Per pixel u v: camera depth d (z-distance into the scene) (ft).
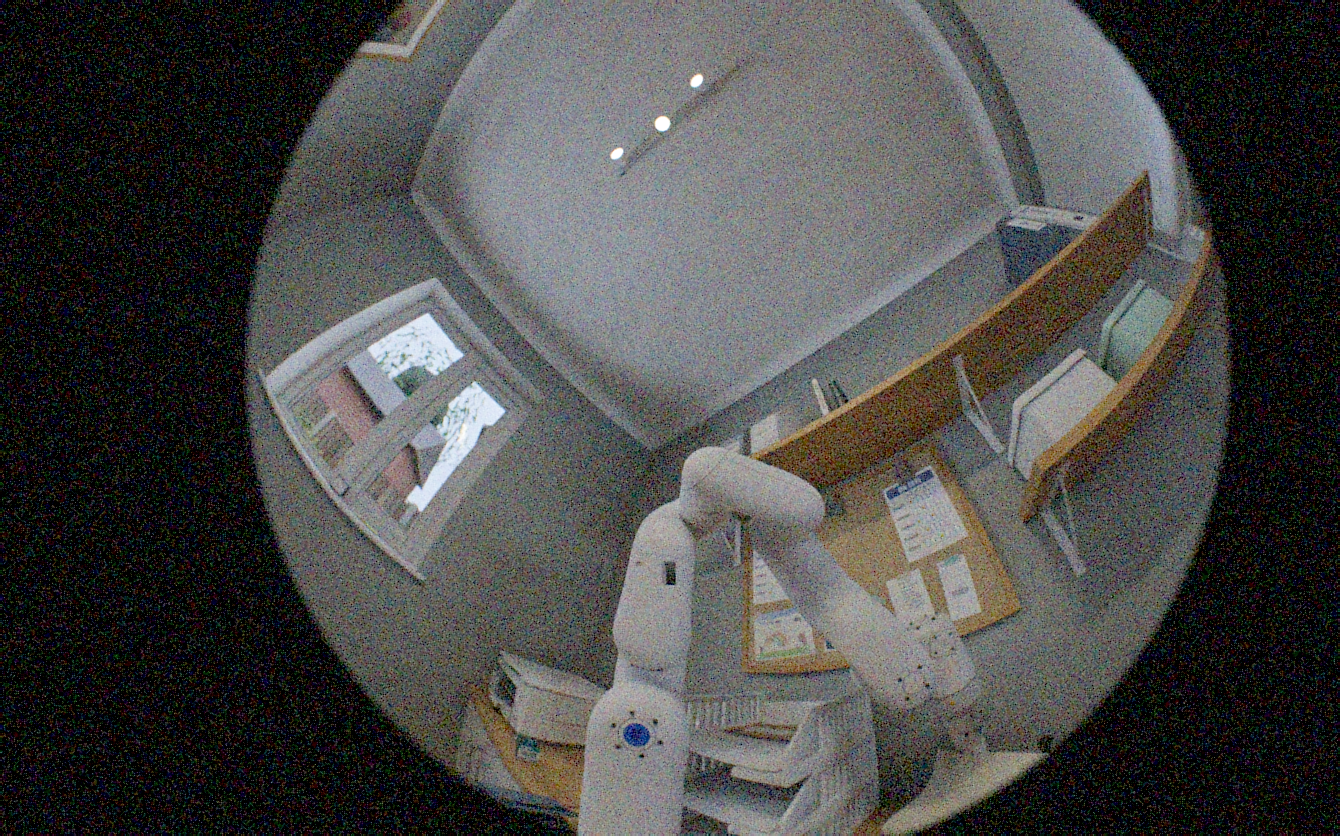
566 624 2.374
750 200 3.537
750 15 1.972
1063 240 1.245
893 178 3.191
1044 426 0.876
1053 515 0.921
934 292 3.329
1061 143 2.032
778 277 4.138
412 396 2.472
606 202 3.518
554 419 4.253
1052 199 2.722
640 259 4.016
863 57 2.217
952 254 3.513
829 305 4.344
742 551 2.543
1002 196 2.946
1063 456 0.695
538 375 4.387
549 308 4.446
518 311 4.412
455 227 3.420
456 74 1.544
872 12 1.721
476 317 3.629
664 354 4.922
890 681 0.459
